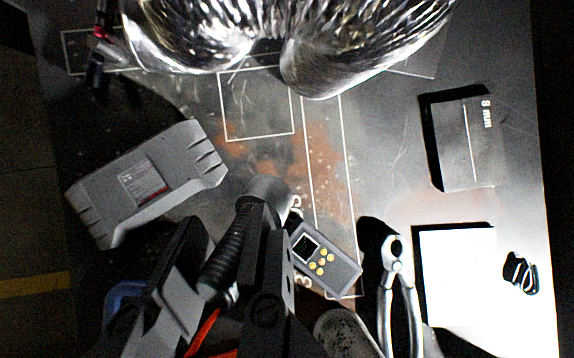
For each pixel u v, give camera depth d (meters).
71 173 0.410
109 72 0.404
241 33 0.183
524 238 0.419
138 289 0.400
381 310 0.406
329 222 0.416
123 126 0.407
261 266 0.087
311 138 0.410
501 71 0.408
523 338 0.426
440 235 0.412
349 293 0.421
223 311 0.421
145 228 0.415
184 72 0.323
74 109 0.406
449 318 0.418
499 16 0.404
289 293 0.088
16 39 0.643
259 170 0.412
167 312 0.091
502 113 0.411
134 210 0.373
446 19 0.182
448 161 0.405
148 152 0.369
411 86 0.408
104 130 0.408
